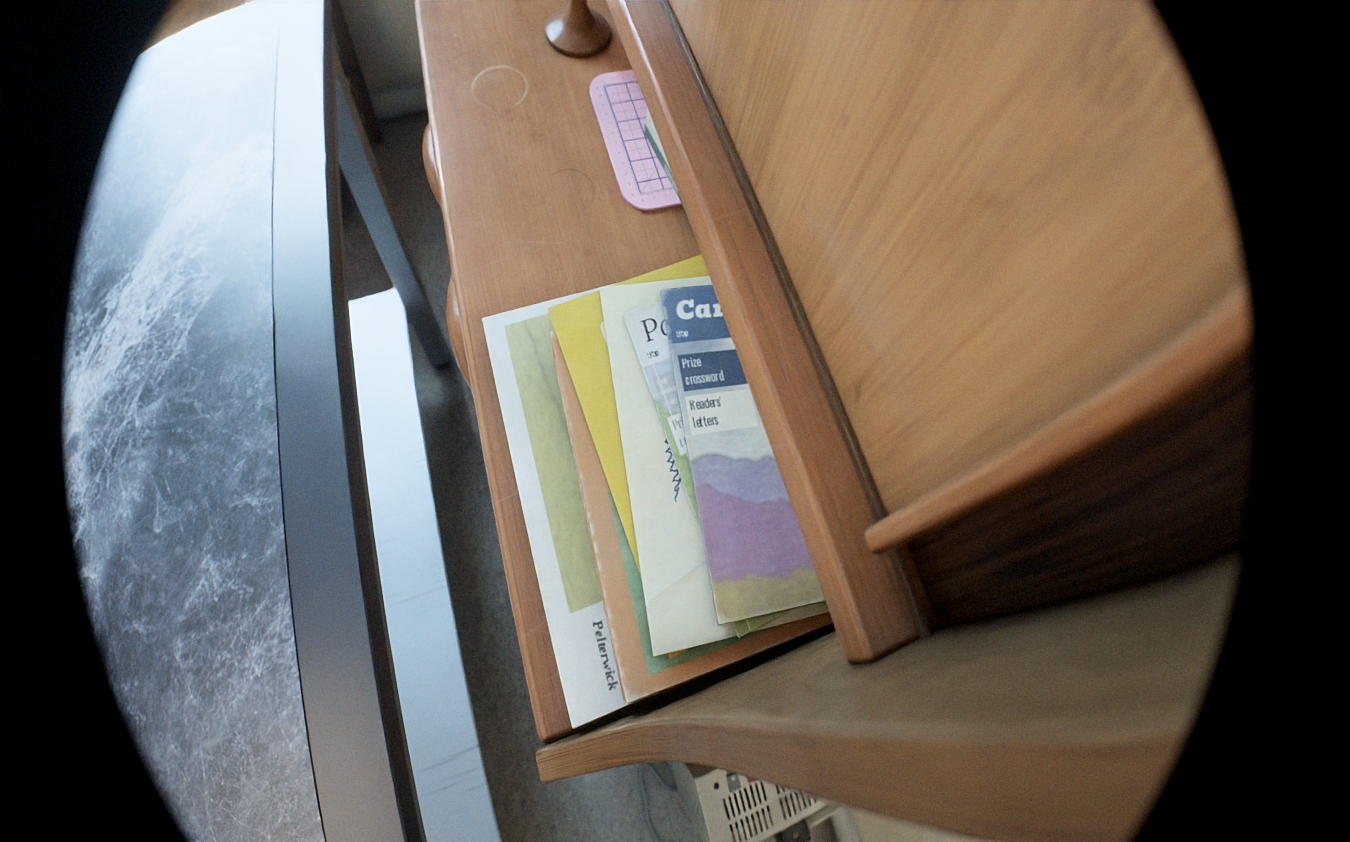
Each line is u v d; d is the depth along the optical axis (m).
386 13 1.214
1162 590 0.095
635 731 0.293
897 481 0.185
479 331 0.459
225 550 0.330
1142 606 0.094
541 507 0.381
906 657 0.165
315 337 0.394
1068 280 0.109
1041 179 0.110
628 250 0.510
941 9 0.124
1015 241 0.121
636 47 0.277
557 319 0.390
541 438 0.399
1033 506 0.135
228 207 0.422
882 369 0.181
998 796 0.079
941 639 0.166
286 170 0.445
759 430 0.368
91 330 0.365
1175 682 0.058
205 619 0.312
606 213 0.523
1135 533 0.107
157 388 0.359
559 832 0.914
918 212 0.149
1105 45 0.088
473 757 0.744
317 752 0.299
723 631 0.325
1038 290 0.117
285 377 0.379
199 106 0.459
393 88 1.377
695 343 0.385
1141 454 0.104
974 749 0.084
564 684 0.343
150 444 0.344
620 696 0.345
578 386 0.374
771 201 0.228
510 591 0.391
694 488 0.348
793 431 0.205
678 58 0.273
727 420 0.367
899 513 0.163
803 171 0.201
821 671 0.210
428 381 1.183
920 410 0.166
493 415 0.434
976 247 0.132
